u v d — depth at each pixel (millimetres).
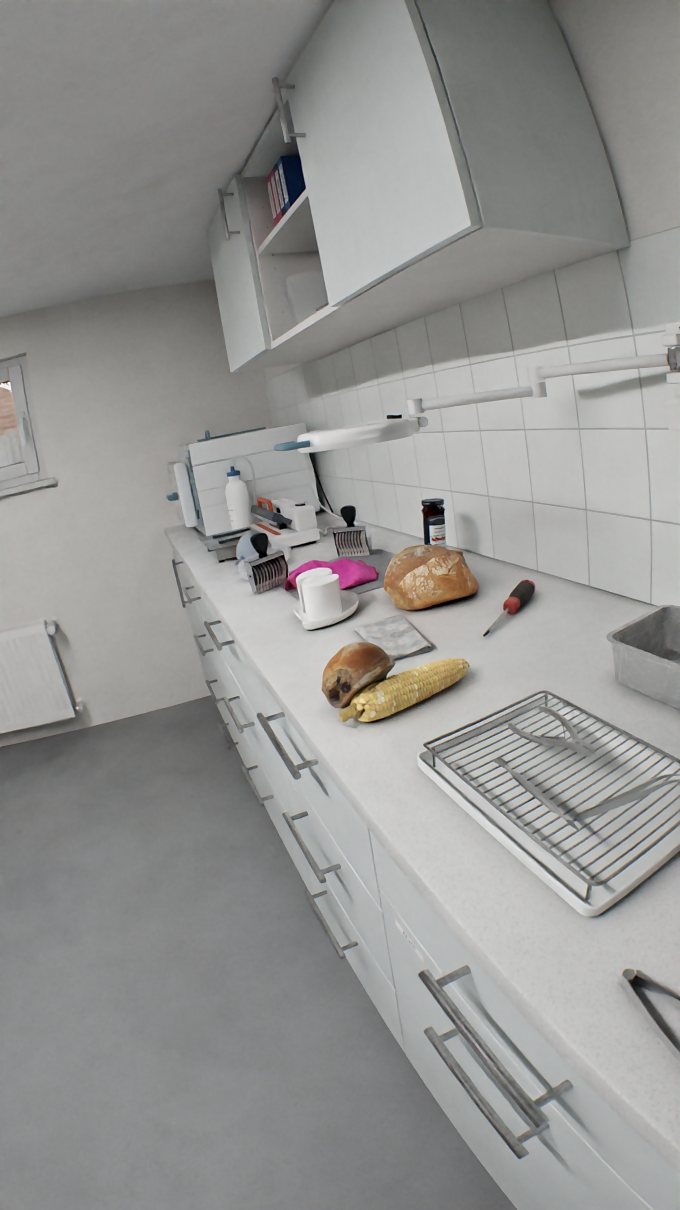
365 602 1113
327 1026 905
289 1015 948
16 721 2313
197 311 2440
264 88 920
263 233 1364
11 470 2297
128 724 2524
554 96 589
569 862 344
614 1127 184
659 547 778
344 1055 819
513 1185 344
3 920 1261
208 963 1129
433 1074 586
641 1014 213
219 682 1943
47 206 1247
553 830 414
